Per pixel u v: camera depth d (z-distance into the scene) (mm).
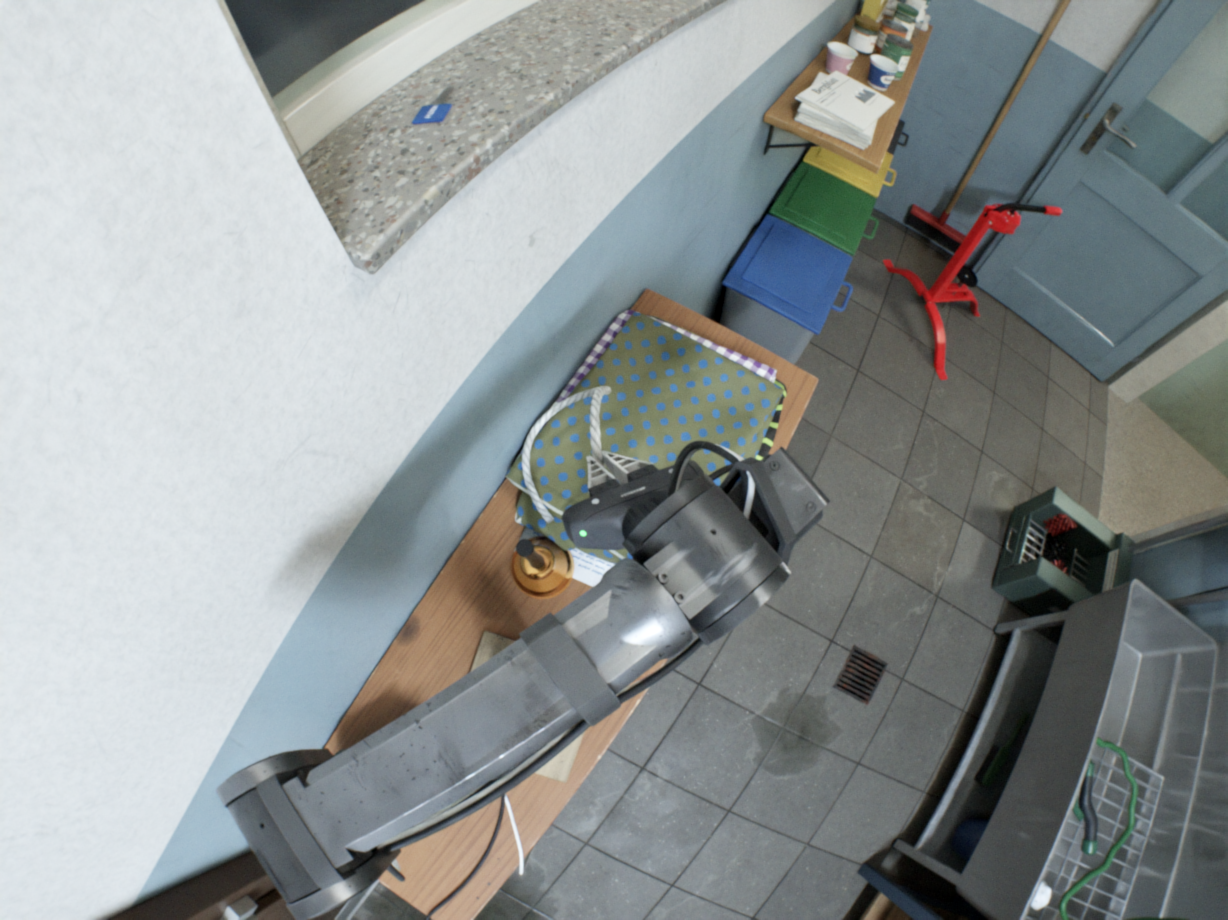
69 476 159
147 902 283
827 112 820
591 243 566
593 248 578
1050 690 929
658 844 1218
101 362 158
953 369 1781
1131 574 1182
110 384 167
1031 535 1447
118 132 118
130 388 179
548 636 231
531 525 651
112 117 112
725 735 1347
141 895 278
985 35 1121
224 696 335
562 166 427
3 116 80
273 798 178
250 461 282
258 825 171
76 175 112
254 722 392
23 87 81
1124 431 1654
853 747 1300
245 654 347
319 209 239
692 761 1320
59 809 182
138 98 117
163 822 290
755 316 1327
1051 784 725
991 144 1452
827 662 1412
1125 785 755
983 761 1116
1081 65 970
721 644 1453
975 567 1488
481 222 377
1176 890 499
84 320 142
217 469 257
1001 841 752
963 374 1773
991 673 1340
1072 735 755
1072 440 1649
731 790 1277
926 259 1999
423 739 205
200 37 123
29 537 144
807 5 737
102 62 98
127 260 150
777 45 724
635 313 739
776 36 694
